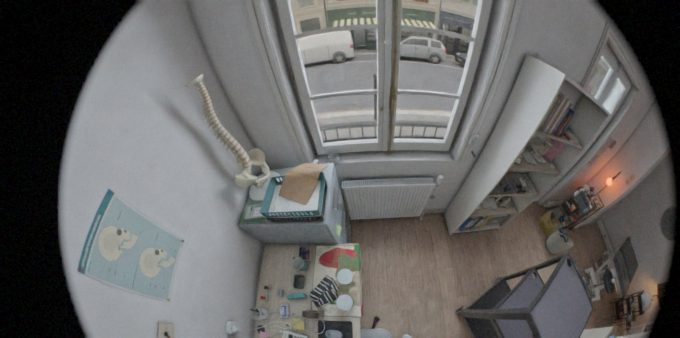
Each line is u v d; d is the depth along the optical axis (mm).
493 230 1914
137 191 269
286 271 1067
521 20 316
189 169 538
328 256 1121
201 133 583
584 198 1158
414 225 2021
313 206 871
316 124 1091
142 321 188
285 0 381
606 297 902
